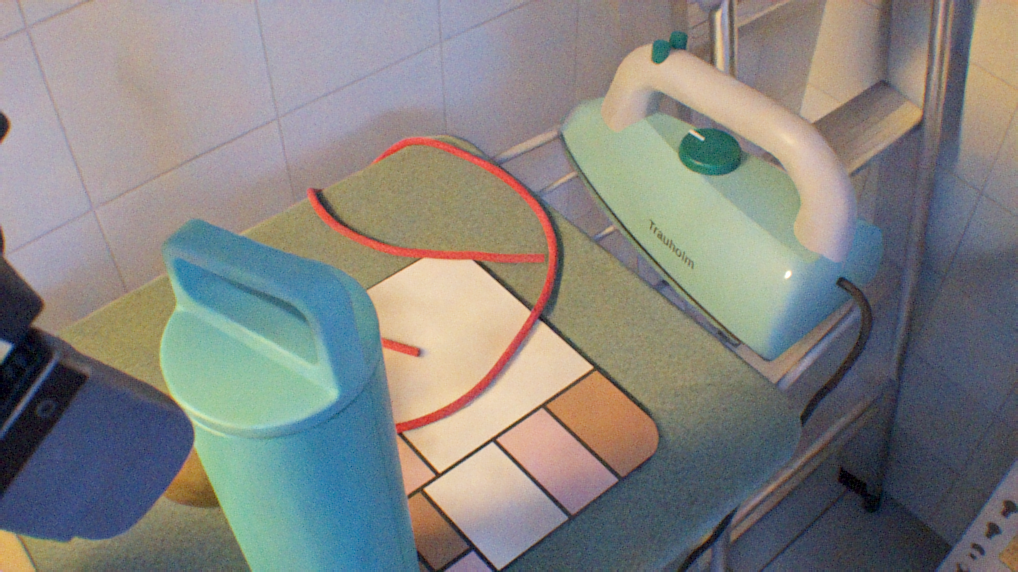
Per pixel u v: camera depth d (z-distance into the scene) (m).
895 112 1.078
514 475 0.547
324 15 0.701
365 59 0.752
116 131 0.641
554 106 0.943
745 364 0.605
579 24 0.895
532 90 0.907
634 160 0.671
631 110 0.665
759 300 0.600
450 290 0.639
